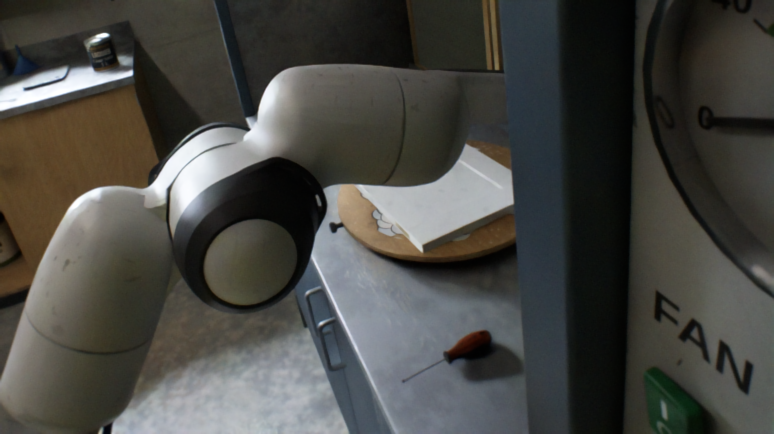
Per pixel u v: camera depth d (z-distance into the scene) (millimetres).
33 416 442
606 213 211
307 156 459
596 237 213
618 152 203
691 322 193
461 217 1006
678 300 197
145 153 2370
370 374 812
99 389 450
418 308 909
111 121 2287
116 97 2262
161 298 474
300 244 416
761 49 136
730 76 146
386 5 1774
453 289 933
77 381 440
